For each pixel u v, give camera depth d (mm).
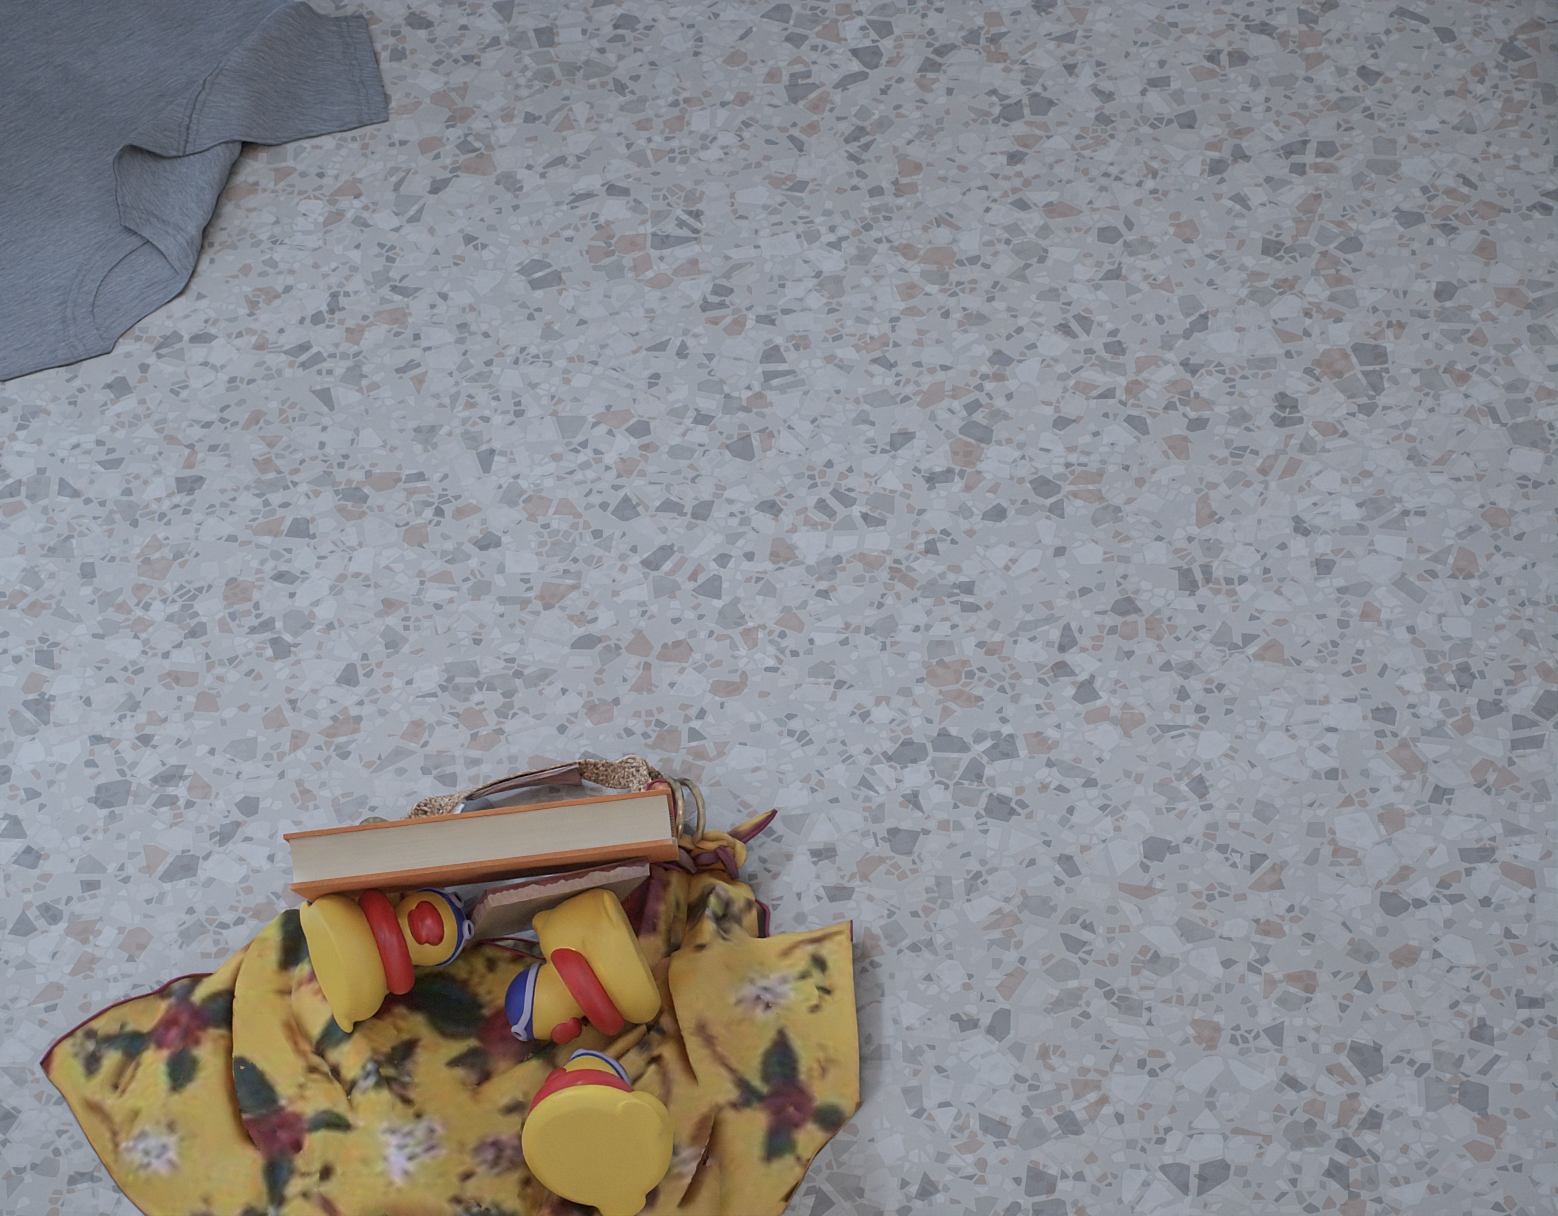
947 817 2618
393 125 3087
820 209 2993
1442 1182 2414
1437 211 2945
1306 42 3073
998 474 2809
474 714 2703
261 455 2872
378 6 3178
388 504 2832
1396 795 2603
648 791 2437
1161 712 2661
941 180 3004
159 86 3131
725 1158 2451
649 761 2666
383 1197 2441
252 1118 2480
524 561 2788
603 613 2752
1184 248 2939
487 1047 2508
